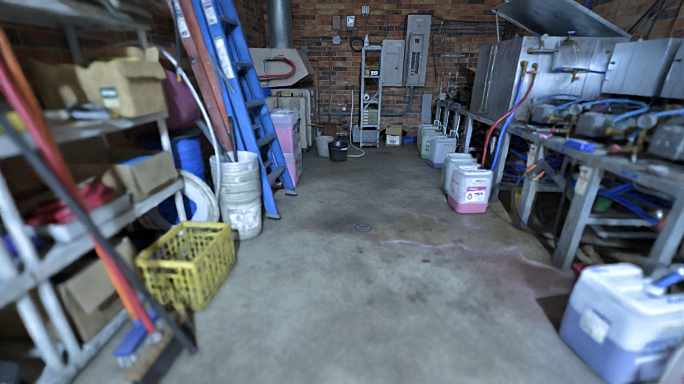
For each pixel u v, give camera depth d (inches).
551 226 91.99
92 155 63.10
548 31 112.78
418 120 206.79
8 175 50.67
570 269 71.78
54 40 57.87
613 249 80.20
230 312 57.92
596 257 76.61
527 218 88.73
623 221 66.35
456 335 53.36
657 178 49.72
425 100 200.01
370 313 58.03
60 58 59.12
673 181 48.39
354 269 70.94
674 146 51.26
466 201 97.71
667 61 75.55
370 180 129.57
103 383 44.56
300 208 102.32
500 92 103.86
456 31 185.37
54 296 42.06
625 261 75.09
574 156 68.25
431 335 53.31
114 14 46.91
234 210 78.71
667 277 44.27
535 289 64.98
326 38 189.39
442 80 193.12
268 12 151.97
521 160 122.60
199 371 46.49
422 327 54.97
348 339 52.33
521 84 93.02
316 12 184.10
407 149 182.75
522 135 89.65
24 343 47.75
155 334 45.60
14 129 31.58
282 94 160.62
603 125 68.63
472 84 172.46
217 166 72.51
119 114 45.76
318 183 125.44
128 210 55.36
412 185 124.33
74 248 44.36
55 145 38.05
